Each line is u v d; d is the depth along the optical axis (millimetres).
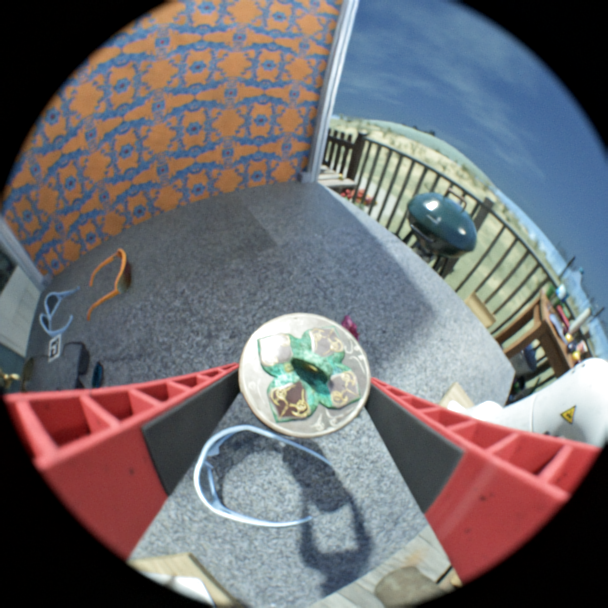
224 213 526
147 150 322
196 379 58
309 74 381
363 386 78
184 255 403
